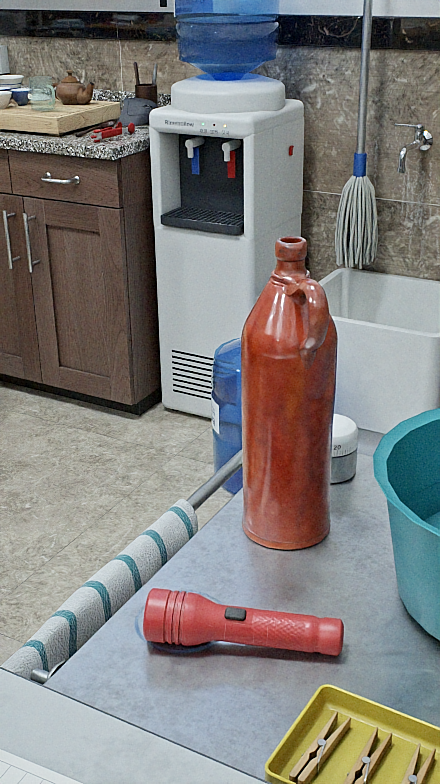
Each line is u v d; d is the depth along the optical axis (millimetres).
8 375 2992
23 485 2427
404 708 723
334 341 846
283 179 2509
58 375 2796
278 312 827
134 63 2701
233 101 2332
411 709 722
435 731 677
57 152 2456
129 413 2794
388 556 903
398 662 769
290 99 2532
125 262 2527
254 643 774
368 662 770
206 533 943
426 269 2636
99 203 2477
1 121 2585
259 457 883
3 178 2608
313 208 2736
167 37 2747
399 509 739
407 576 789
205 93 2336
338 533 939
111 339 2638
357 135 2451
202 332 2607
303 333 824
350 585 863
